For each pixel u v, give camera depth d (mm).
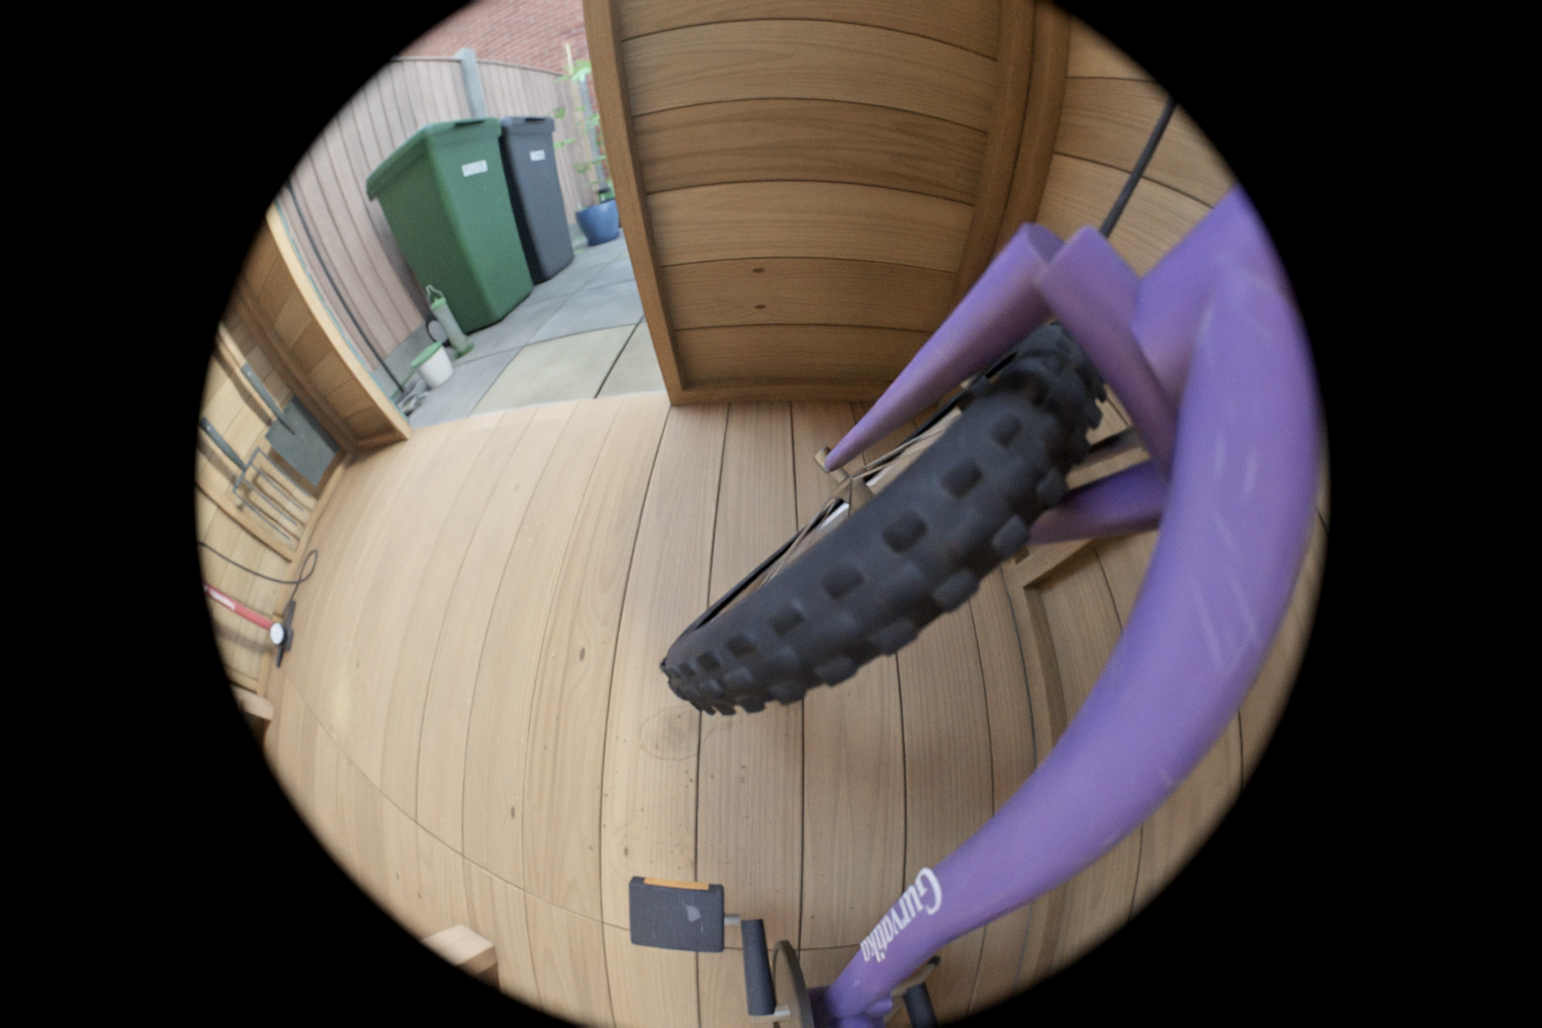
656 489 518
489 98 700
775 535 464
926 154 270
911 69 171
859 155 289
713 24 137
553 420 641
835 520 411
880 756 288
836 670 84
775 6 115
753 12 123
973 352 82
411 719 266
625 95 202
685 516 487
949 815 230
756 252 420
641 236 363
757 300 487
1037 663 299
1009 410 74
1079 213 191
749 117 253
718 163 306
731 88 218
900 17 107
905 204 339
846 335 536
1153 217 101
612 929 141
